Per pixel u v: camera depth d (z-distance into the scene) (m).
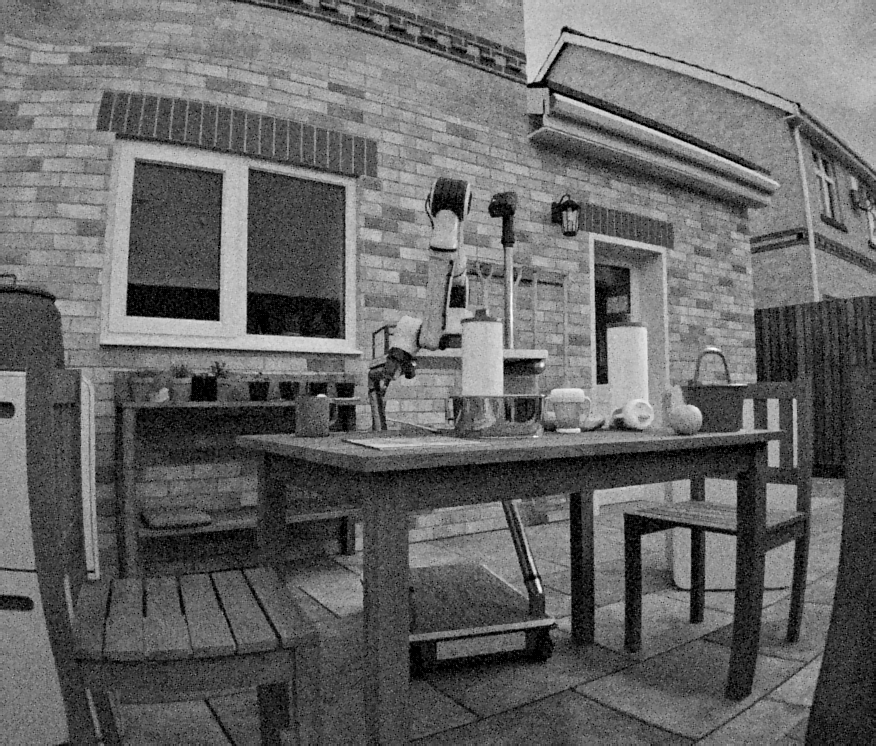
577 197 4.411
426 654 1.775
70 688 0.789
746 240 5.578
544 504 3.973
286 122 3.260
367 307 3.469
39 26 2.514
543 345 4.167
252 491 3.077
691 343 5.044
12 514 1.172
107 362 2.746
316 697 0.962
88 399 1.283
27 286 2.132
